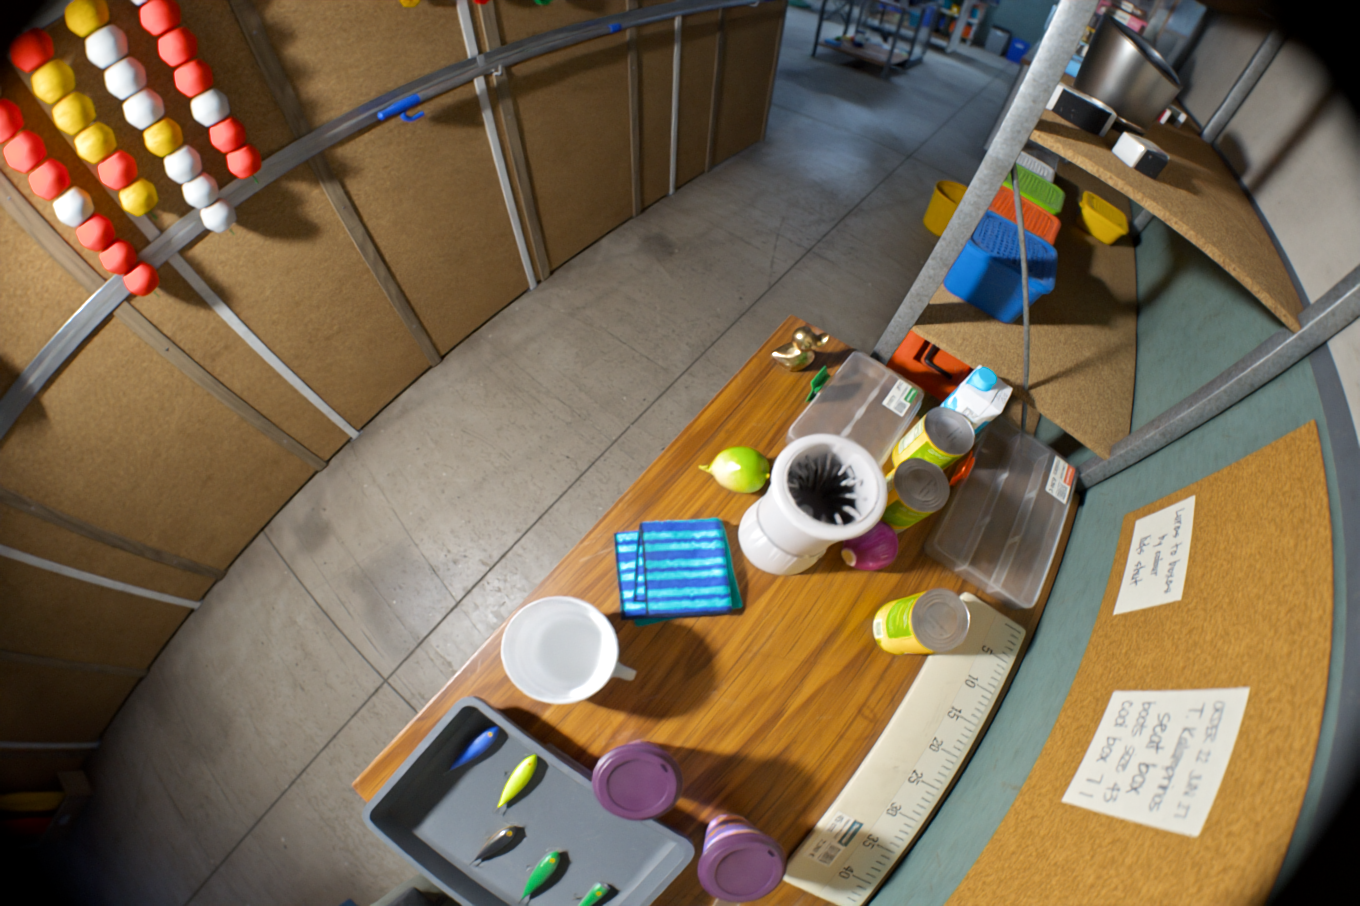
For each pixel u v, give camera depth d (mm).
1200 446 398
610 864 415
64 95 304
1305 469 218
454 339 1759
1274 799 108
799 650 541
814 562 577
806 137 2667
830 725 497
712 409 694
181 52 427
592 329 1842
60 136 365
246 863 870
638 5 1244
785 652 540
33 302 481
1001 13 4366
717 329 1848
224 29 495
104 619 915
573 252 2003
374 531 1452
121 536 906
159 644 1156
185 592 1203
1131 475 527
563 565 588
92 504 793
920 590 573
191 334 878
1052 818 281
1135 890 152
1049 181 815
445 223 1371
